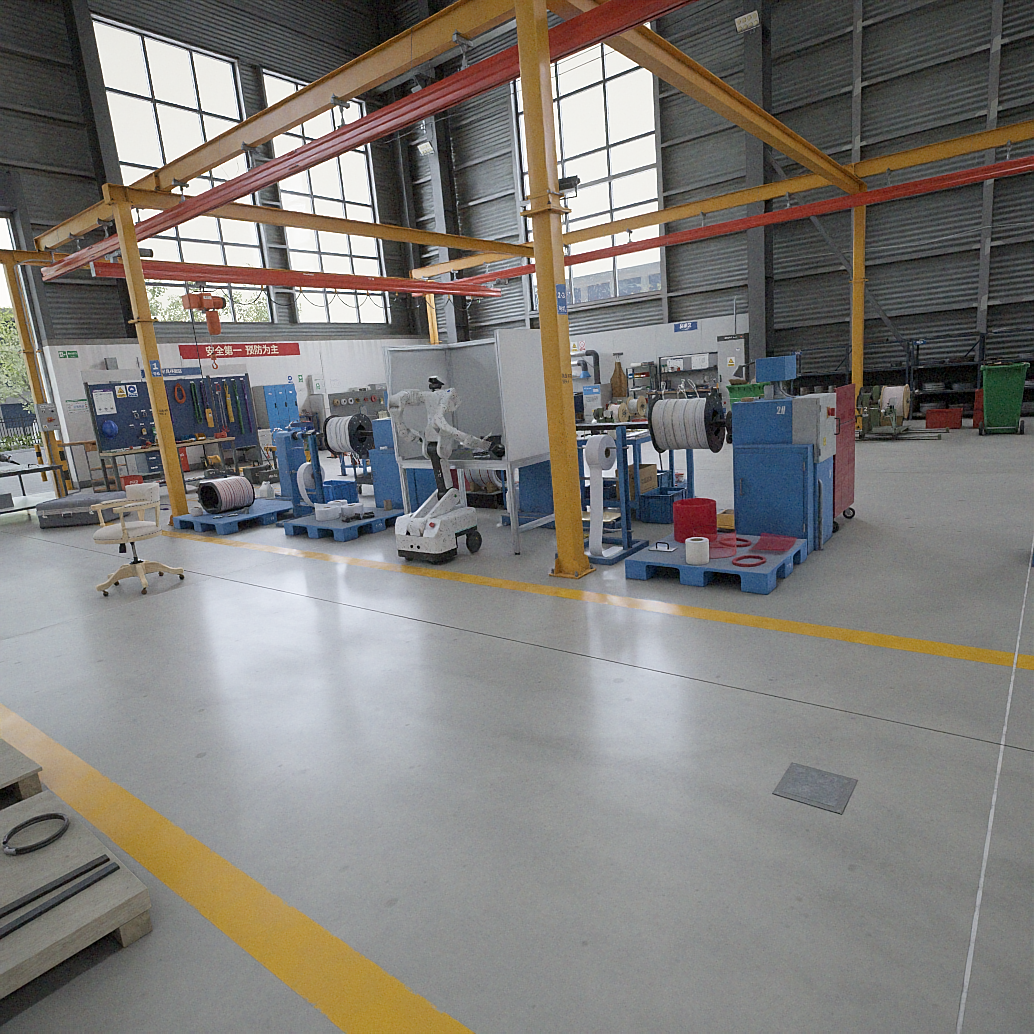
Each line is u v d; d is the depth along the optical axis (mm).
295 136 18245
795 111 14227
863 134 13598
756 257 14577
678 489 6661
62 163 14121
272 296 17867
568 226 18007
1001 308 12856
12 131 13442
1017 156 12253
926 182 10237
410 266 21227
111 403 11171
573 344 18449
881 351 14200
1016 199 12387
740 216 15351
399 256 21368
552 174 4492
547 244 4544
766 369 5134
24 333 10634
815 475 4987
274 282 11323
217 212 8923
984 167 9787
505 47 18025
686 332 16457
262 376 17190
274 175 6902
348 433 8208
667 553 4872
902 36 12875
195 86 16110
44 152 13869
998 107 12117
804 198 14485
